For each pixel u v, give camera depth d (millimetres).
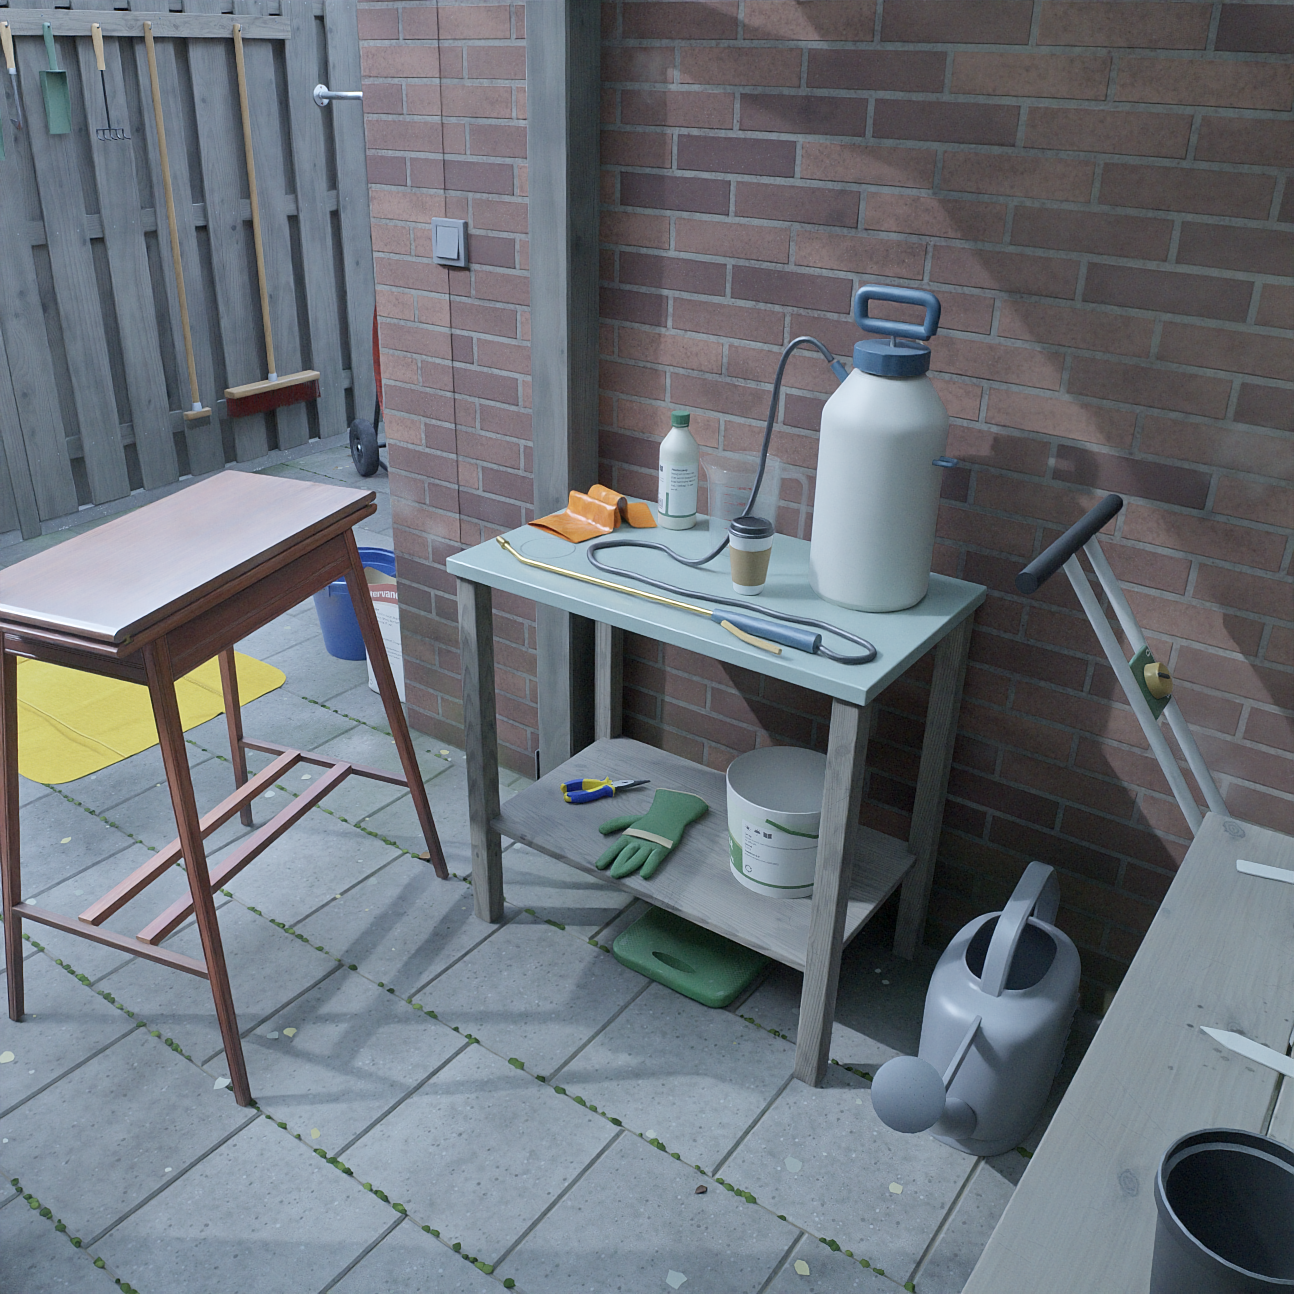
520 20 1941
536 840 2021
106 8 3544
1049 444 1686
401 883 2261
